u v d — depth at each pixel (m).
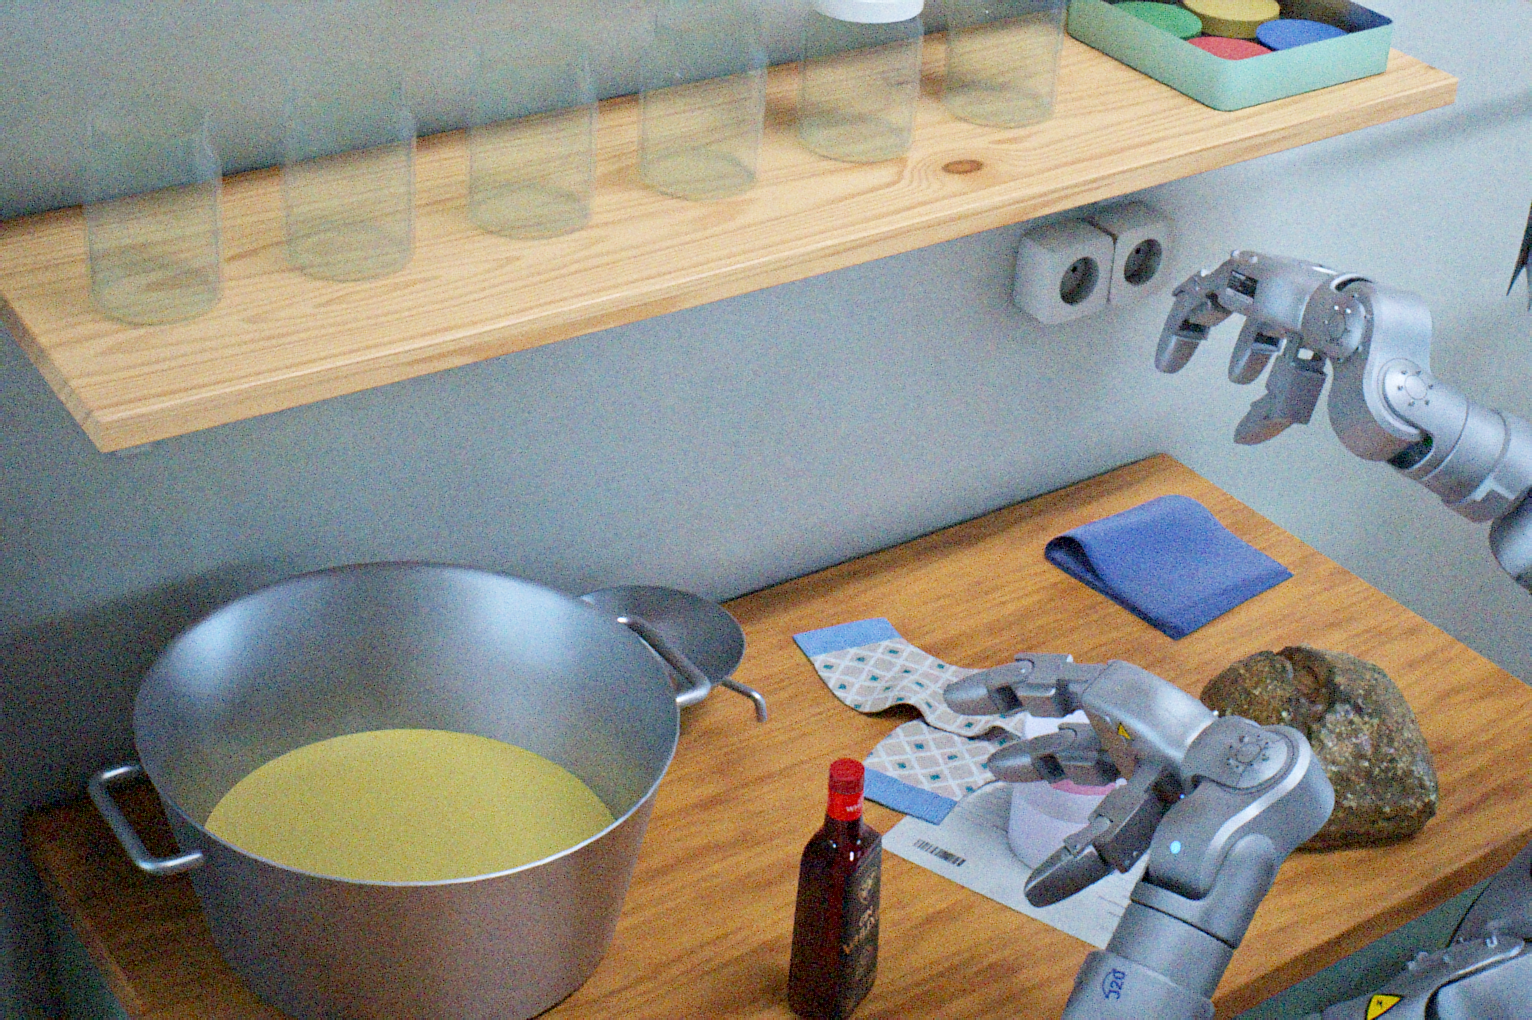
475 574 1.565
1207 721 1.265
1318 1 1.807
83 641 1.509
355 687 1.564
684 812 1.591
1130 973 1.161
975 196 1.518
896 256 1.822
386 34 1.507
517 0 1.556
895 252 1.479
